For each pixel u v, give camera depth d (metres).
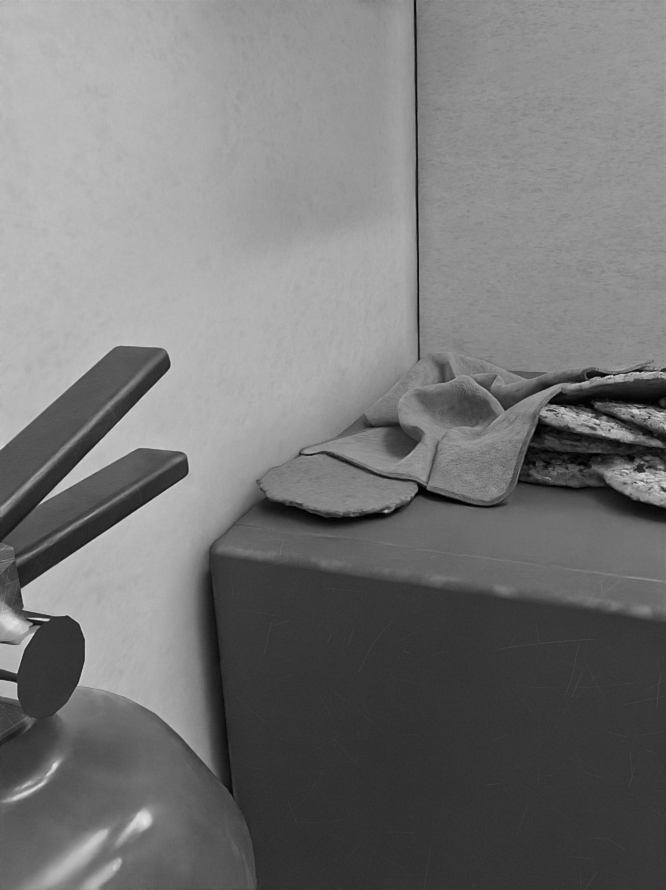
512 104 0.801
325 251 0.655
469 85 0.810
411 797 0.495
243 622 0.500
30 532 0.240
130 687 0.455
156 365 0.277
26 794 0.221
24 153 0.351
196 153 0.473
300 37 0.584
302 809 0.530
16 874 0.204
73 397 0.262
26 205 0.354
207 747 0.543
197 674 0.522
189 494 0.496
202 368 0.498
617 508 0.516
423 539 0.487
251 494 0.571
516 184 0.823
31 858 0.207
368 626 0.468
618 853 0.454
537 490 0.548
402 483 0.541
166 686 0.490
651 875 0.451
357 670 0.480
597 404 0.557
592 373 0.584
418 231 0.873
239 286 0.532
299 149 0.597
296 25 0.576
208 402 0.508
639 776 0.434
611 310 0.827
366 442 0.645
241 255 0.531
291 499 0.519
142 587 0.458
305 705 0.503
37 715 0.211
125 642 0.448
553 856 0.470
